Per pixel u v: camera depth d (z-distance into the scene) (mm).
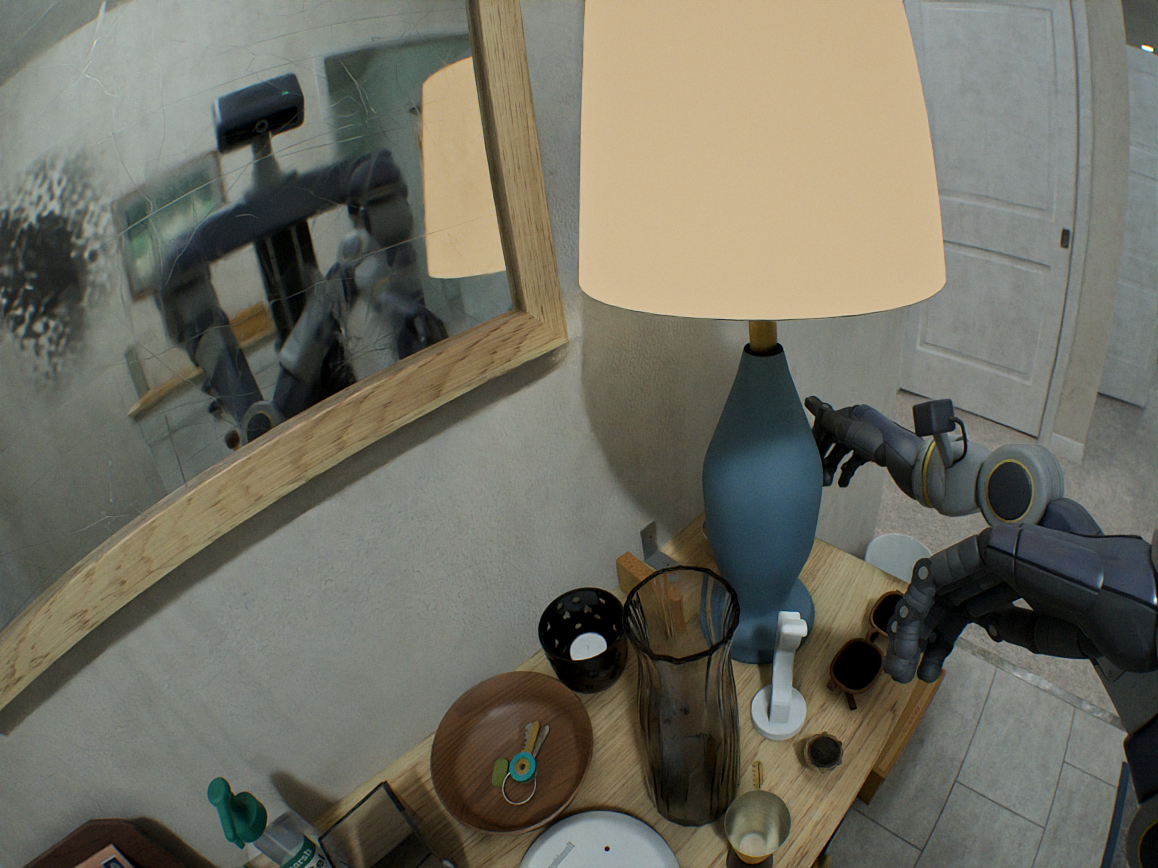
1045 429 1872
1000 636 224
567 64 344
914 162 213
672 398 557
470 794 366
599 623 513
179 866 211
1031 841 729
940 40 1545
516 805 364
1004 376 2017
